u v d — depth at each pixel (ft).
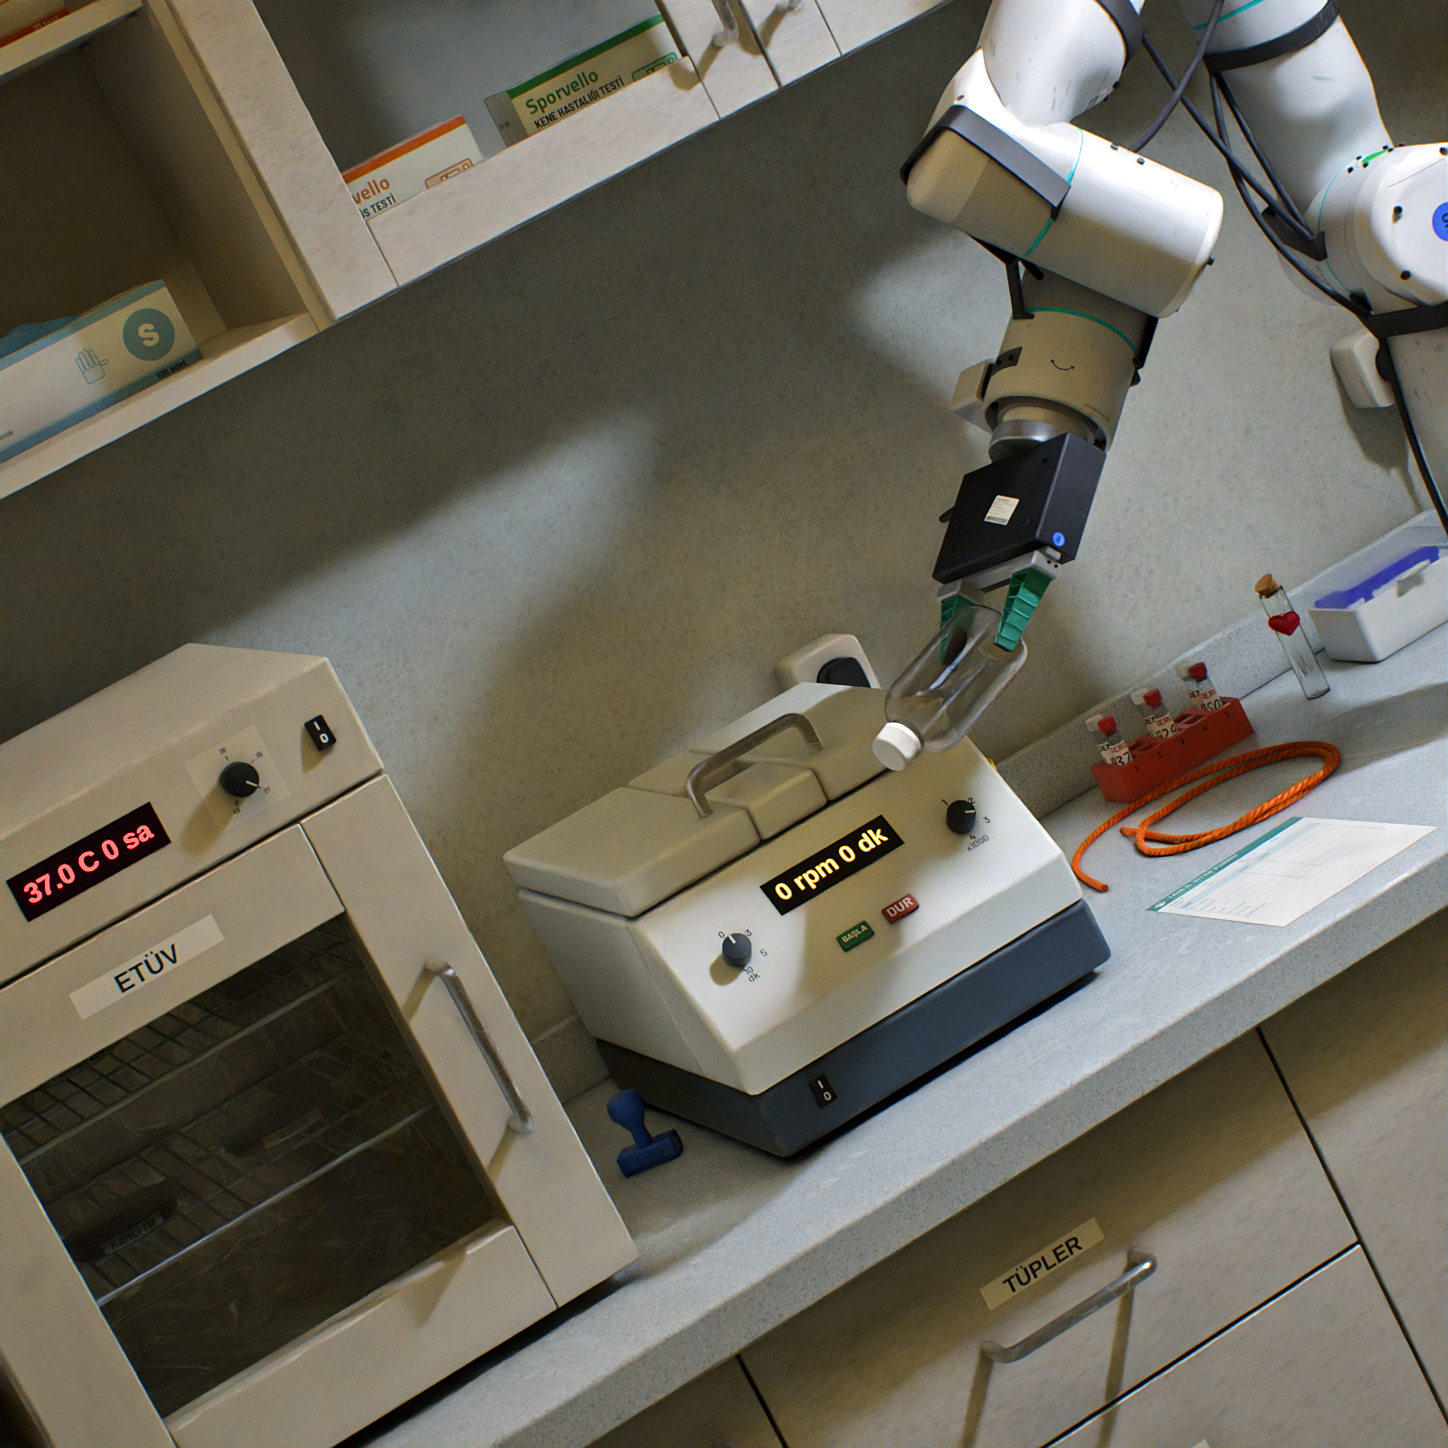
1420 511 11.920
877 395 11.312
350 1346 9.081
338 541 10.796
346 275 9.764
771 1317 8.977
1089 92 9.370
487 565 10.941
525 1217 9.211
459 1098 9.146
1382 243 9.811
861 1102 9.599
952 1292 9.233
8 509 10.490
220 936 8.940
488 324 10.915
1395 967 9.597
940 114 9.310
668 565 11.119
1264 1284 9.509
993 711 11.472
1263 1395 9.520
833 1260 9.023
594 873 9.833
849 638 11.150
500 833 10.983
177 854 8.908
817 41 10.158
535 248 10.953
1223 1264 9.470
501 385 10.935
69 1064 8.837
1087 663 11.567
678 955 9.616
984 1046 9.747
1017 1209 9.282
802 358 11.231
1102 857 10.791
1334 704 11.132
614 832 10.154
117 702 9.908
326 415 10.771
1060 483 9.233
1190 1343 9.448
